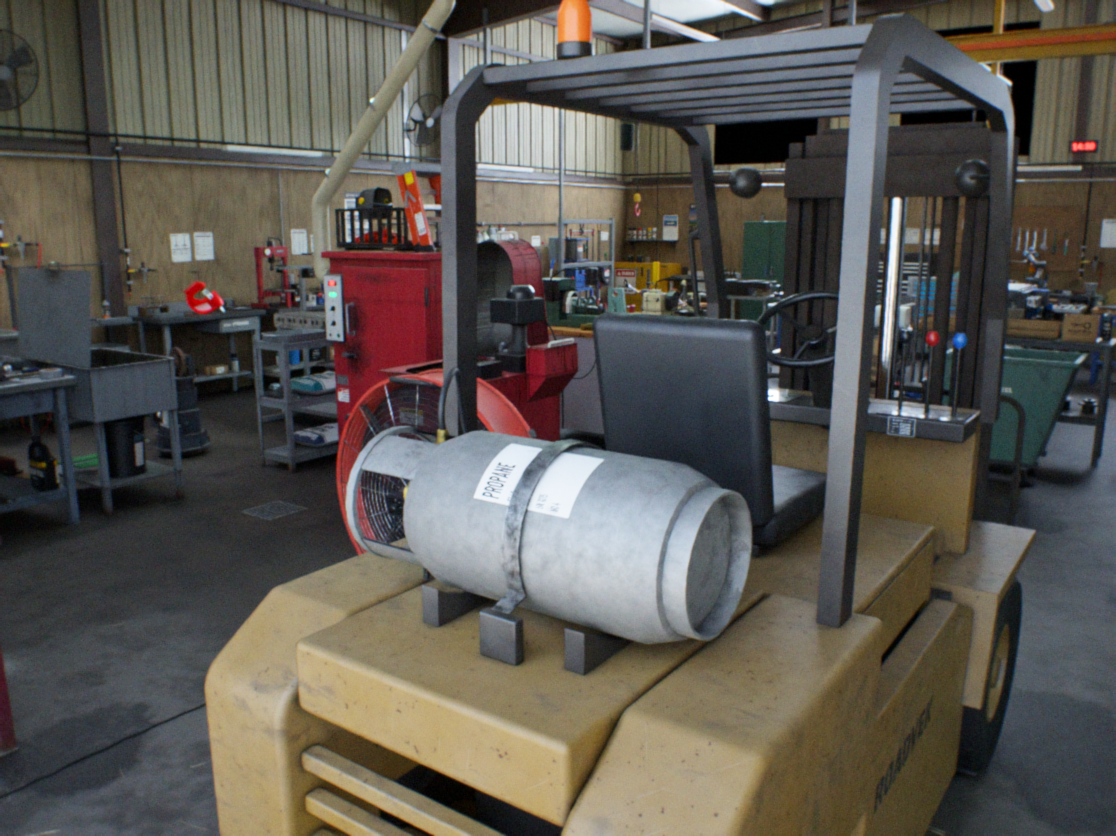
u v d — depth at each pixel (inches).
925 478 114.21
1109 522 217.34
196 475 258.86
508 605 60.77
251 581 181.68
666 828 48.53
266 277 402.30
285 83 406.48
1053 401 236.33
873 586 77.39
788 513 84.17
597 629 60.95
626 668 59.75
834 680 58.86
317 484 250.18
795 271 135.94
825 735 58.26
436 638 64.08
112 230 341.38
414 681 57.97
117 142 337.25
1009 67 492.33
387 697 58.80
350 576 75.37
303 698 64.22
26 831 104.98
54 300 220.36
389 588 72.91
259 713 65.11
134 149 345.47
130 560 192.61
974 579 105.18
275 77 401.80
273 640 68.73
